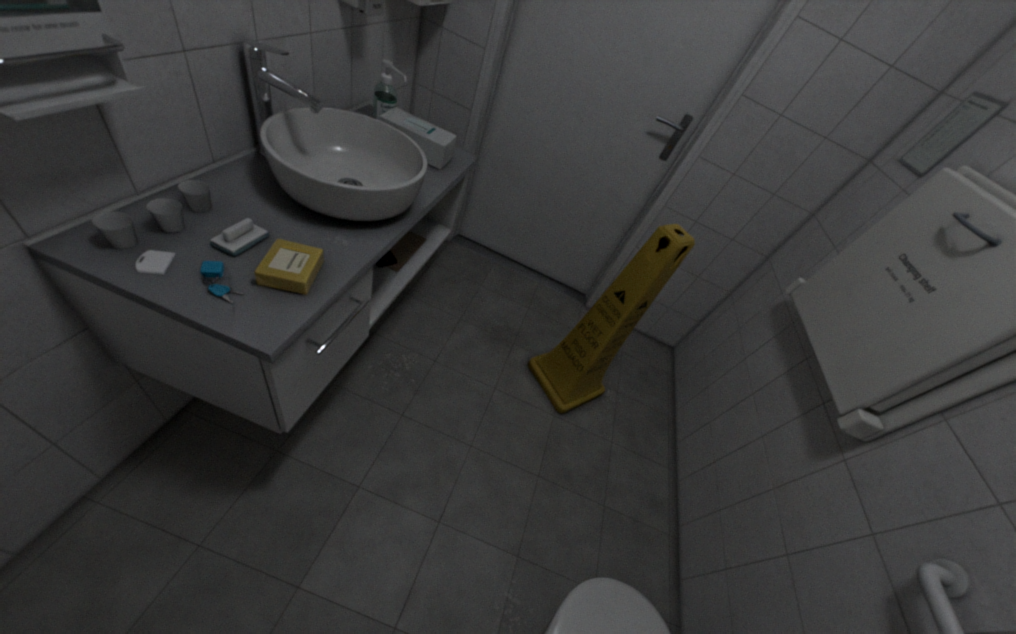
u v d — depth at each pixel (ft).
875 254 3.773
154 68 2.469
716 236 5.982
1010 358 2.615
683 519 5.148
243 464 3.964
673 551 4.937
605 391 6.327
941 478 2.735
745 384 5.169
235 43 2.902
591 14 4.867
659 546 4.917
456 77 5.496
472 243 7.682
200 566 3.369
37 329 2.496
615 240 6.850
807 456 3.815
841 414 3.380
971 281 2.857
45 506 3.104
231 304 2.442
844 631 2.879
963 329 2.768
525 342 6.429
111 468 3.564
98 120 2.313
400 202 3.264
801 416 4.092
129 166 2.583
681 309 7.054
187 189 2.778
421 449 4.686
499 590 4.013
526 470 4.971
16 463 2.742
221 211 2.905
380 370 5.186
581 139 5.886
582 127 5.769
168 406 3.900
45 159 2.162
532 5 4.970
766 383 4.803
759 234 5.782
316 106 3.068
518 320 6.712
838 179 5.039
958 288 2.921
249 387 2.724
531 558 4.315
